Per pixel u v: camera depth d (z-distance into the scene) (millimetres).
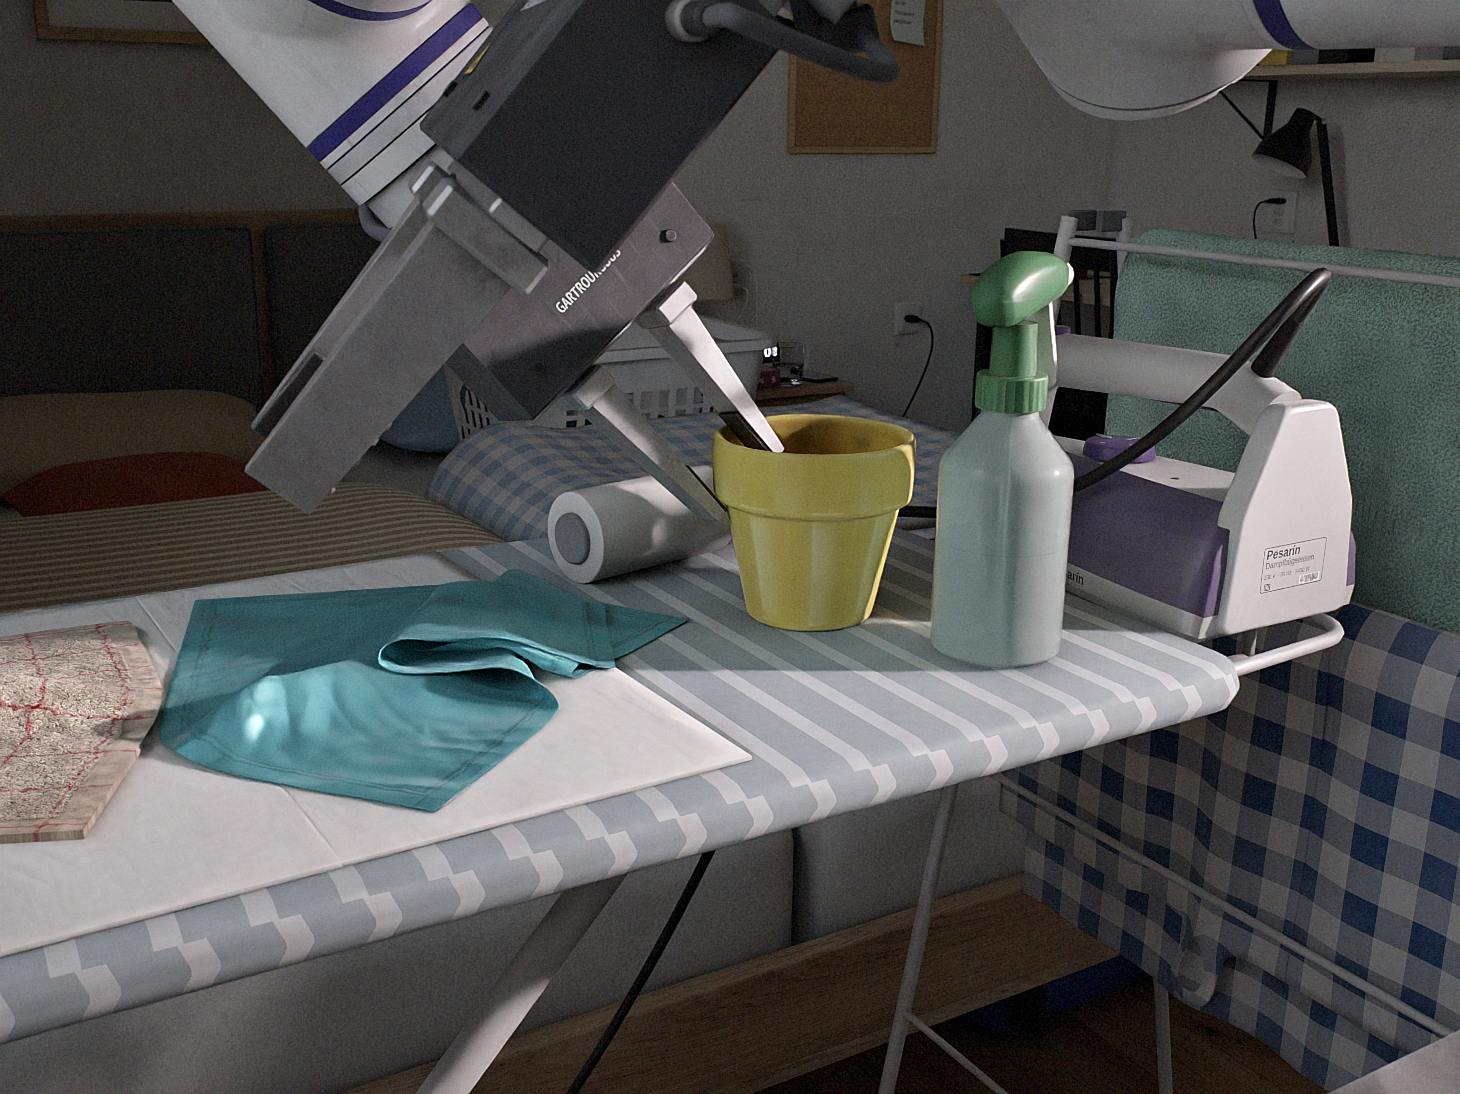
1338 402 1091
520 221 381
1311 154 3606
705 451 2218
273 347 3007
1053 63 529
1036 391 673
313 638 718
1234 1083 1787
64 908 472
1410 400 1037
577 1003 1290
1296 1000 1137
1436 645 961
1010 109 3945
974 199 3957
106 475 2133
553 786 562
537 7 422
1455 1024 976
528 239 383
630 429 715
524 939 1244
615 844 537
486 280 409
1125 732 669
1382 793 994
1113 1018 1914
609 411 709
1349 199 3532
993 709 648
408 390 418
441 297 409
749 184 3590
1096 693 667
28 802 537
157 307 2861
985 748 624
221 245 2896
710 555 871
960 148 3891
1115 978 1959
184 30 2848
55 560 1711
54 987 444
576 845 530
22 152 2769
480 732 610
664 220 704
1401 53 3072
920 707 649
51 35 2725
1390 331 1047
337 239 3008
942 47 3783
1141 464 844
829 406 2484
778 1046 1384
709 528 845
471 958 1222
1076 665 701
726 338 2702
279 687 611
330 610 758
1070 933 1564
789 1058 1395
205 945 466
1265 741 1079
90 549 1757
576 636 716
